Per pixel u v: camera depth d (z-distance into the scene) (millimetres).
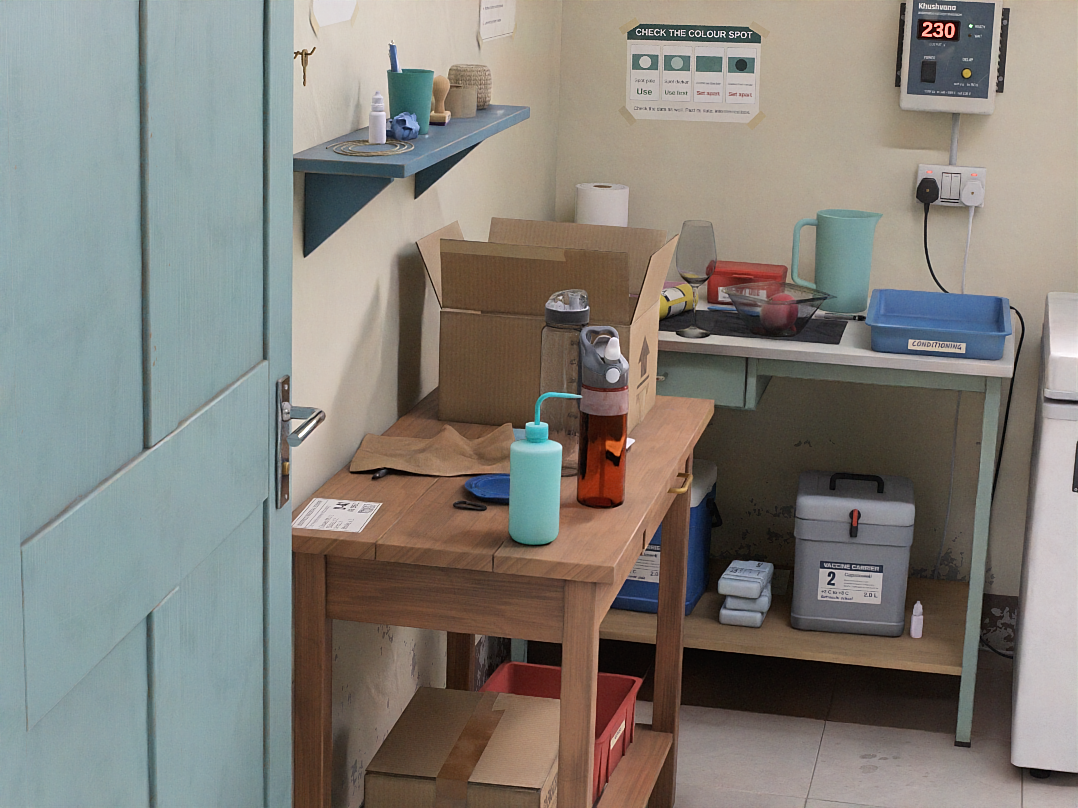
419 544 3052
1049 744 4201
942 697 4670
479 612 3087
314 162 3045
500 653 4760
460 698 3544
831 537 4487
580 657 3059
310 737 3180
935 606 4729
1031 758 4215
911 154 4742
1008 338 4438
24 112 1912
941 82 4589
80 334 2088
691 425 3747
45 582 2021
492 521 3169
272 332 2726
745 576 4576
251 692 2775
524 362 3658
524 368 3661
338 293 3365
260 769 2843
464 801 3232
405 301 3752
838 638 4514
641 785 3792
